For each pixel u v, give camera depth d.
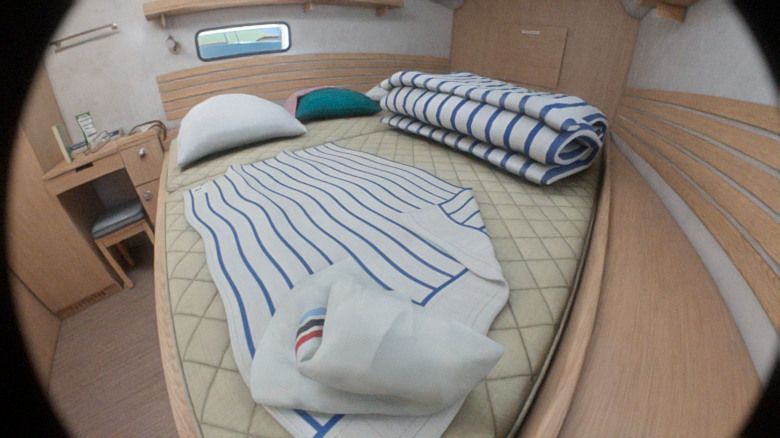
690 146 0.428
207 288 0.248
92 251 0.788
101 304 0.862
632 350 0.205
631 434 0.136
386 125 0.913
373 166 0.545
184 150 0.533
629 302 0.261
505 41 1.426
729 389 0.137
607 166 0.630
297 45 1.257
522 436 0.152
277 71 1.280
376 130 0.866
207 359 0.182
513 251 0.331
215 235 0.320
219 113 0.607
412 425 0.152
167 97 1.017
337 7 1.231
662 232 0.404
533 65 1.377
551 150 0.428
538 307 0.251
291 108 0.941
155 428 0.521
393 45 1.537
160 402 0.599
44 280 0.604
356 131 0.829
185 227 0.344
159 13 0.718
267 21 1.096
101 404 0.504
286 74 1.317
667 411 0.143
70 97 0.681
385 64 1.584
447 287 0.268
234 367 0.181
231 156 0.627
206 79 1.091
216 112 0.610
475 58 1.646
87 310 0.807
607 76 1.100
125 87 0.855
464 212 0.387
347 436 0.143
